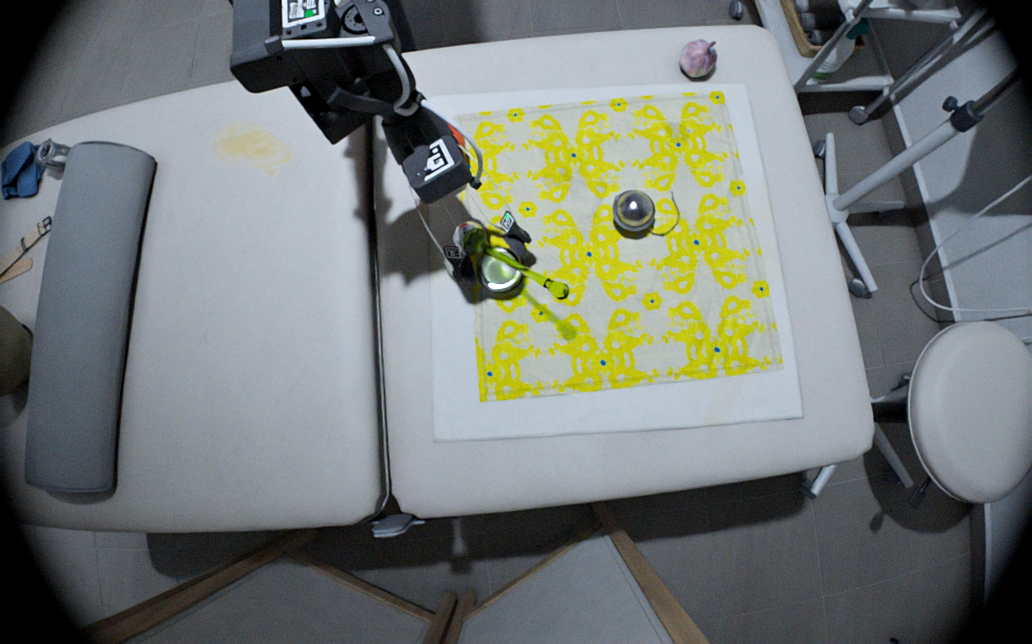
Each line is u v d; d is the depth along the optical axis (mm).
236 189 687
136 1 1622
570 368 626
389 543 1239
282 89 718
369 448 621
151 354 641
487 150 688
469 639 902
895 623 1164
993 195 1084
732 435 607
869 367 1309
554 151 687
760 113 698
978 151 1111
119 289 624
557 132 692
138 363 638
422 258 662
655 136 689
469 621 1002
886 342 1321
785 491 1248
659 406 615
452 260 574
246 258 667
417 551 1234
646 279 648
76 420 559
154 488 604
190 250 671
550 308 642
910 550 1203
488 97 707
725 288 644
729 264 650
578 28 1539
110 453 593
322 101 381
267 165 688
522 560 1227
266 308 653
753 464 603
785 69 721
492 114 700
